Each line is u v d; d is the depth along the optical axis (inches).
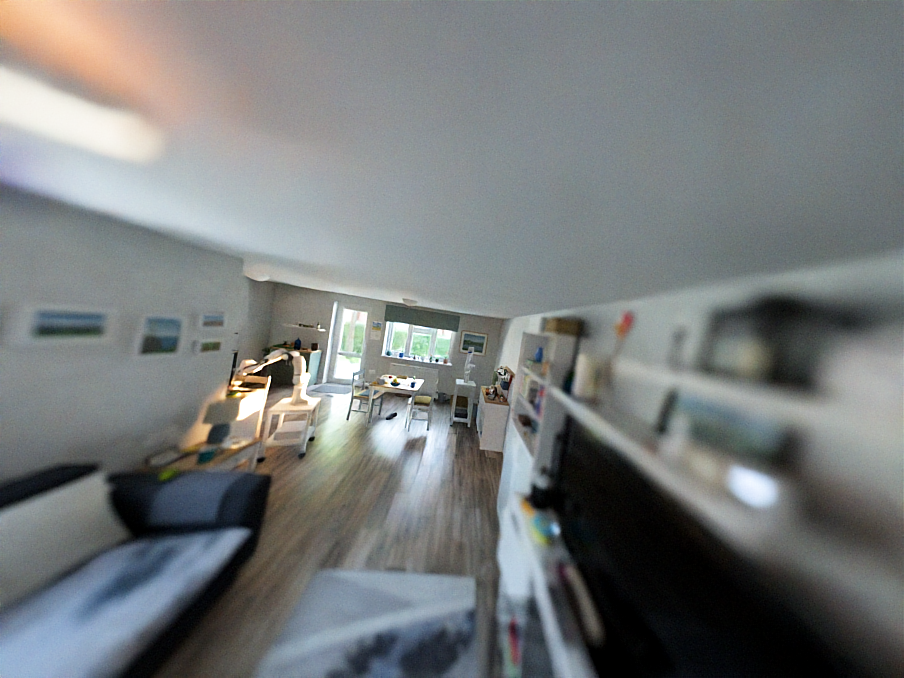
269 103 15.83
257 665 56.38
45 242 57.81
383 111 14.33
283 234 45.60
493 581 74.62
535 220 23.57
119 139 18.10
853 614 25.08
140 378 72.52
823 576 26.29
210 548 59.89
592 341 66.15
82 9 14.05
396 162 18.40
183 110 18.62
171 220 52.50
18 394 58.43
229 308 90.18
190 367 82.31
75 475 60.52
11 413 58.39
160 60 15.27
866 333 25.24
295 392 117.62
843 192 16.93
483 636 63.22
